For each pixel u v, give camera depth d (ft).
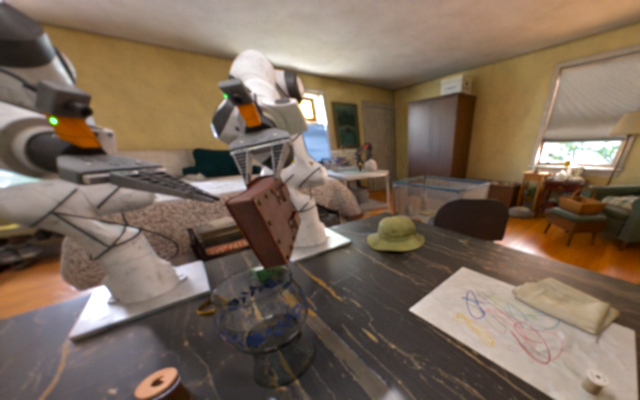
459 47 9.456
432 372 1.470
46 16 6.586
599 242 8.207
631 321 1.839
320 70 11.829
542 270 2.600
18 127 0.812
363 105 15.129
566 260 7.032
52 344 1.765
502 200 11.906
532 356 1.561
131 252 2.043
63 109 0.835
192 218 5.749
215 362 1.579
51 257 8.169
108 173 0.894
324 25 7.470
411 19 7.251
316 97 13.348
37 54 0.892
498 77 11.381
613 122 9.069
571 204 7.823
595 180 10.034
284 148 1.254
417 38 8.557
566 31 8.318
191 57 9.215
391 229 3.138
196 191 1.051
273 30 7.701
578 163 10.439
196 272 2.648
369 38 8.455
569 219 7.770
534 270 2.604
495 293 2.223
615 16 7.392
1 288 6.341
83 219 1.788
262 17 6.923
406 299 2.172
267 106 1.374
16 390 1.427
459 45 9.263
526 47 9.633
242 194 0.878
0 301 5.776
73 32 7.299
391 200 15.305
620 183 9.486
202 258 4.802
